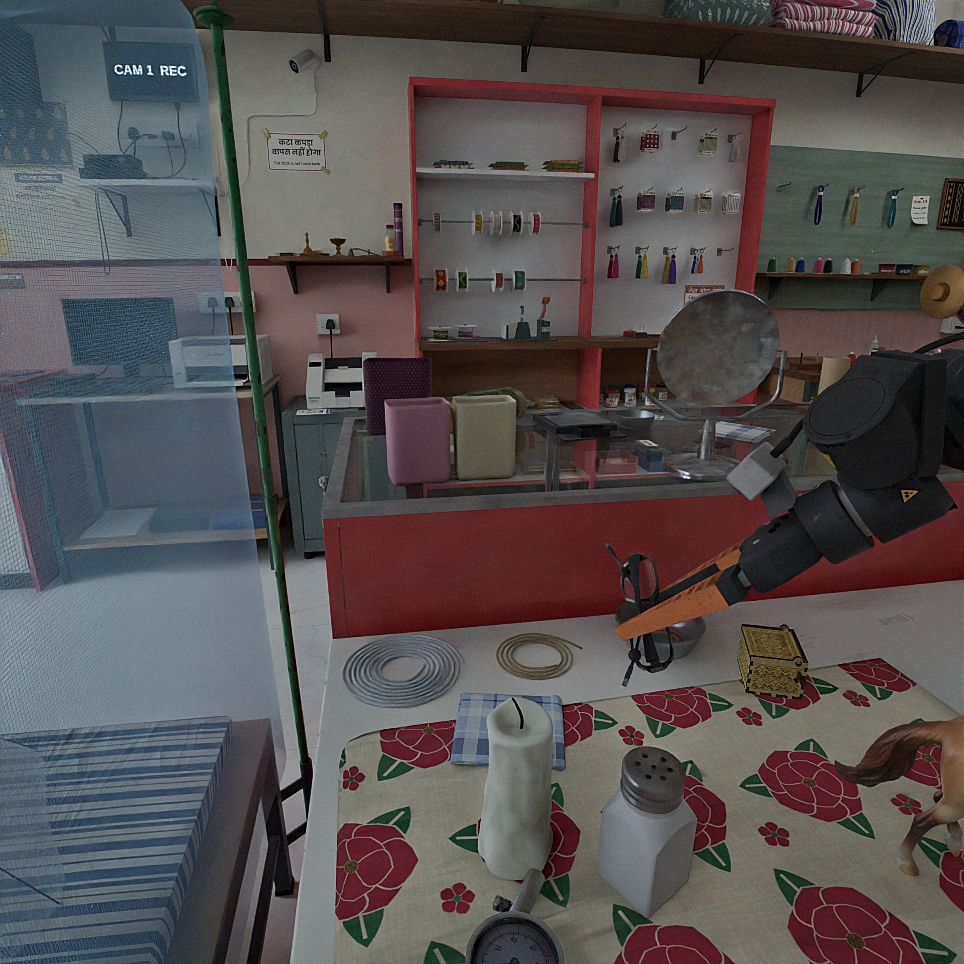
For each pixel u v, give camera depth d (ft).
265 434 3.160
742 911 1.273
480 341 8.585
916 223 9.926
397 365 3.202
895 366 1.245
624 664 2.142
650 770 1.251
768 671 1.940
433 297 9.104
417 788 1.603
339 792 1.592
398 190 8.645
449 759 1.704
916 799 1.548
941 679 2.038
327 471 8.209
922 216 9.996
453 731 1.814
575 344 8.729
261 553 8.841
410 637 2.289
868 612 2.470
